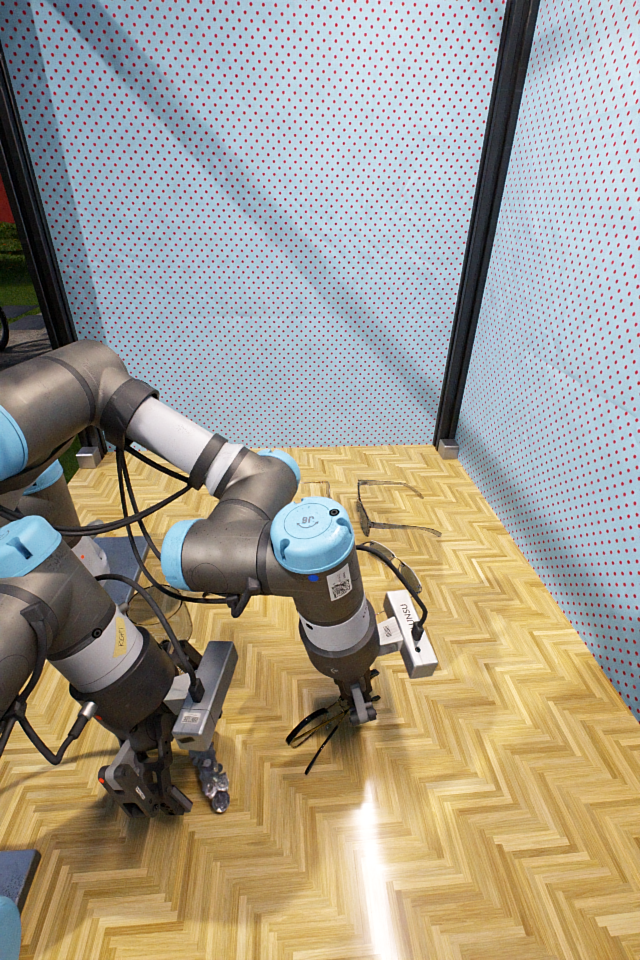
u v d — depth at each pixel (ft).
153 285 2.890
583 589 2.045
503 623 2.141
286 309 3.037
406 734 1.686
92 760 1.586
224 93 2.404
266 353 3.187
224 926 1.225
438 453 3.572
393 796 1.508
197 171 2.582
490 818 1.456
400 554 2.547
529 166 2.369
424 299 3.073
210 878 1.314
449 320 3.164
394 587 2.329
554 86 2.127
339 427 3.550
